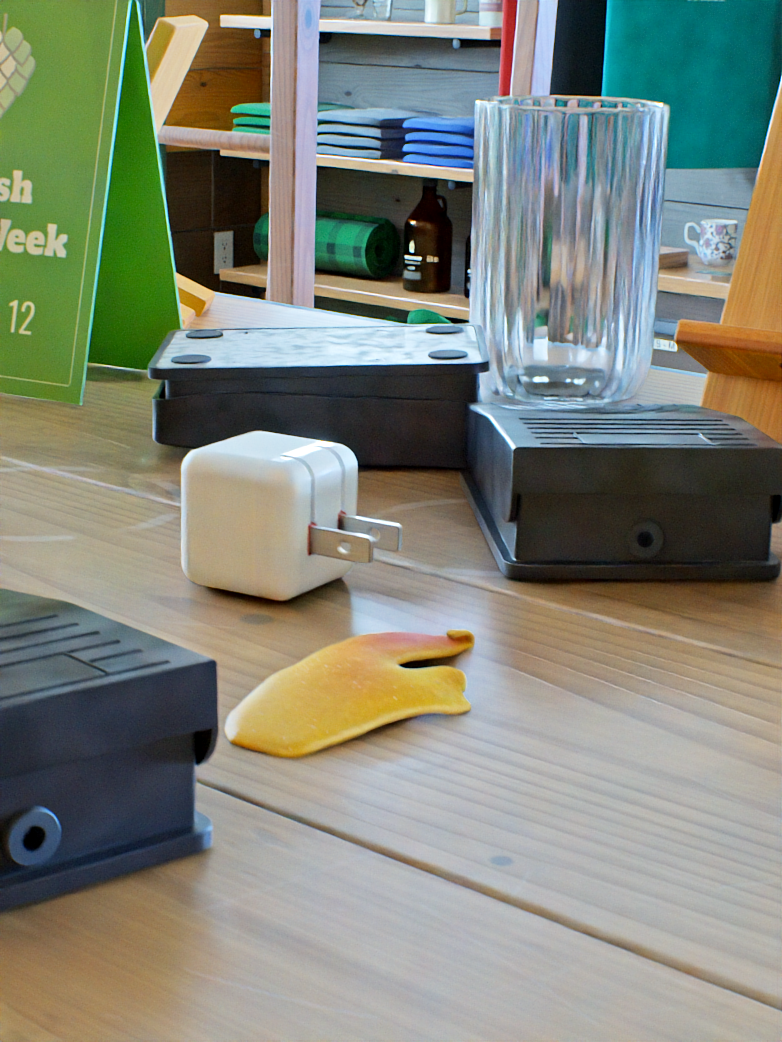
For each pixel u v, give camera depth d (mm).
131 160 696
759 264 626
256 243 5624
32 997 285
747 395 618
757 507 492
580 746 385
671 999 289
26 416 656
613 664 432
